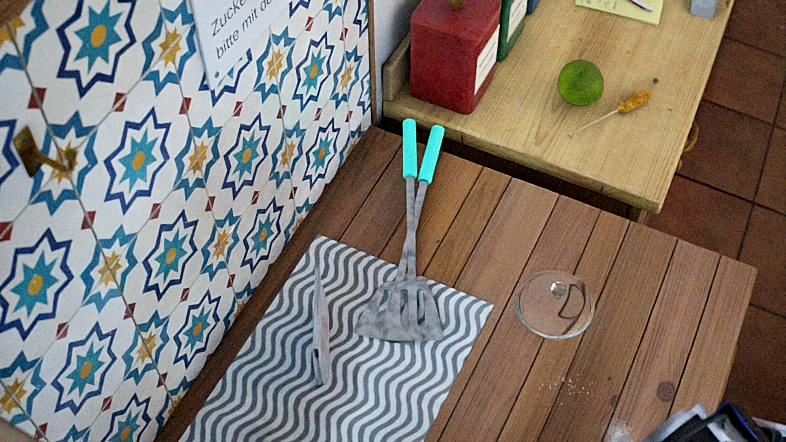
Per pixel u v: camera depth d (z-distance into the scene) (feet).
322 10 3.438
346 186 4.184
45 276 2.393
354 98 4.088
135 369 3.068
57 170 2.289
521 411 3.490
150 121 2.616
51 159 2.119
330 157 4.081
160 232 2.908
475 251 3.960
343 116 4.044
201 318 3.426
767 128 8.447
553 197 4.144
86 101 2.294
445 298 3.809
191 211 3.054
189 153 2.901
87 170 2.408
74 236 2.460
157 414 3.351
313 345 3.330
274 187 3.637
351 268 3.902
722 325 3.719
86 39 2.197
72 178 2.356
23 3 1.908
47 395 2.595
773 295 7.270
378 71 4.346
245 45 2.953
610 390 3.541
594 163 4.270
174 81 2.657
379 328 3.707
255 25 2.965
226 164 3.177
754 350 6.952
